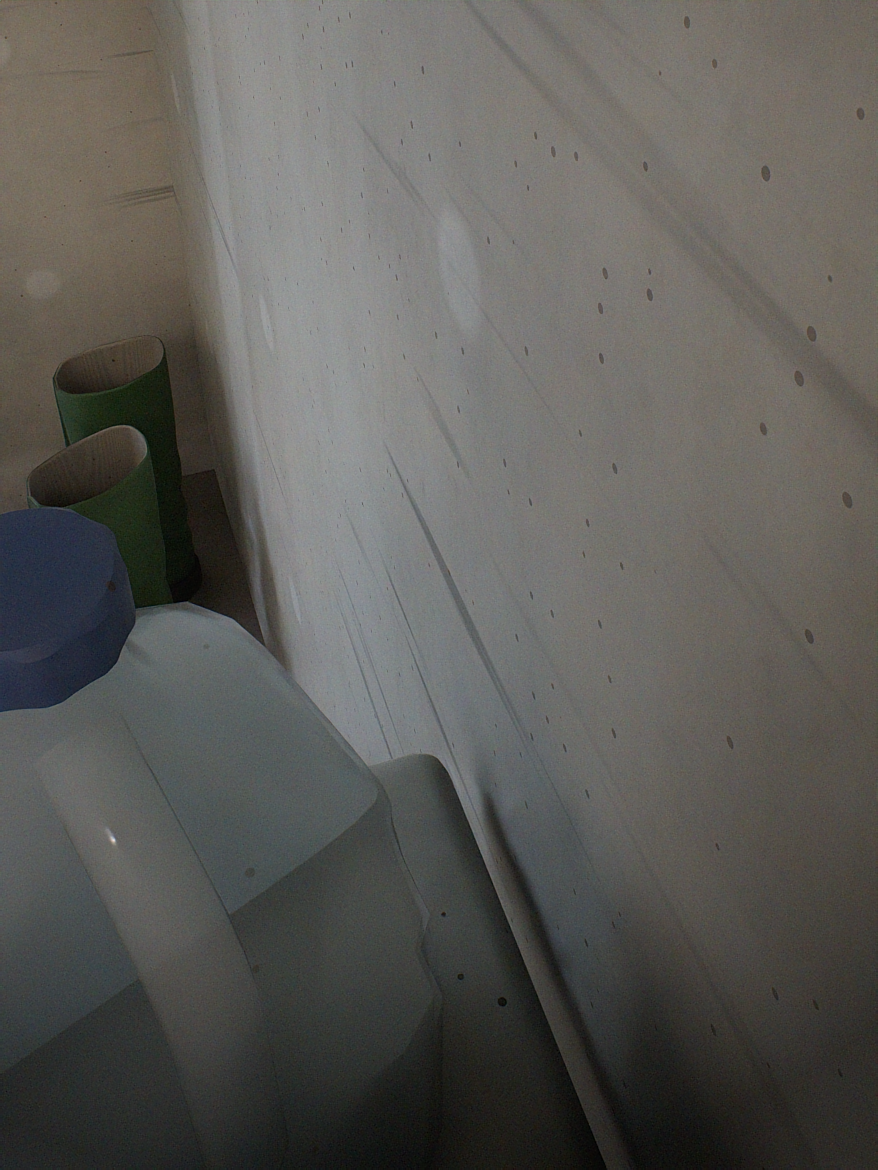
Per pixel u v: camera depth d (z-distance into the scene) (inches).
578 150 11.84
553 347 13.55
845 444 8.46
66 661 10.16
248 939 13.09
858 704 8.95
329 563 33.24
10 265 58.43
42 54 53.16
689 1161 14.51
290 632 46.69
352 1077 13.10
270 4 25.59
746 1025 12.09
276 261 31.75
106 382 56.35
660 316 10.83
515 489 15.90
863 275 7.89
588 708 14.81
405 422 21.20
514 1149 16.05
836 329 8.29
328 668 37.85
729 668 10.89
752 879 11.29
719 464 10.31
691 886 12.76
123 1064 12.43
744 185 9.06
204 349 59.47
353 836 13.51
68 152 56.04
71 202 57.48
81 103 54.90
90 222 58.34
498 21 13.21
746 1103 12.48
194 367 64.84
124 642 10.80
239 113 32.91
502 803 19.88
